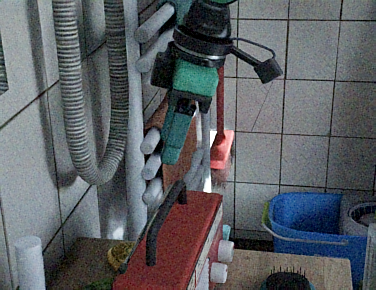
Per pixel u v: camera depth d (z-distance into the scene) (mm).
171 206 735
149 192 1027
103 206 1095
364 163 2264
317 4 2074
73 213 950
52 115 847
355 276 2087
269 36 2141
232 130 2218
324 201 2291
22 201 772
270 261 897
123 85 887
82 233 996
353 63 2130
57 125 866
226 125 2295
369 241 1150
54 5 729
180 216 782
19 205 764
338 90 2174
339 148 2257
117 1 838
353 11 2064
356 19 2072
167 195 757
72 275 873
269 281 823
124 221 1235
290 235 2075
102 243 946
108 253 901
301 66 2163
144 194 1027
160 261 693
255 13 2118
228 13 731
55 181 872
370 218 2147
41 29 797
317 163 2294
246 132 2294
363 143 2235
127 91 896
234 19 2138
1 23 694
